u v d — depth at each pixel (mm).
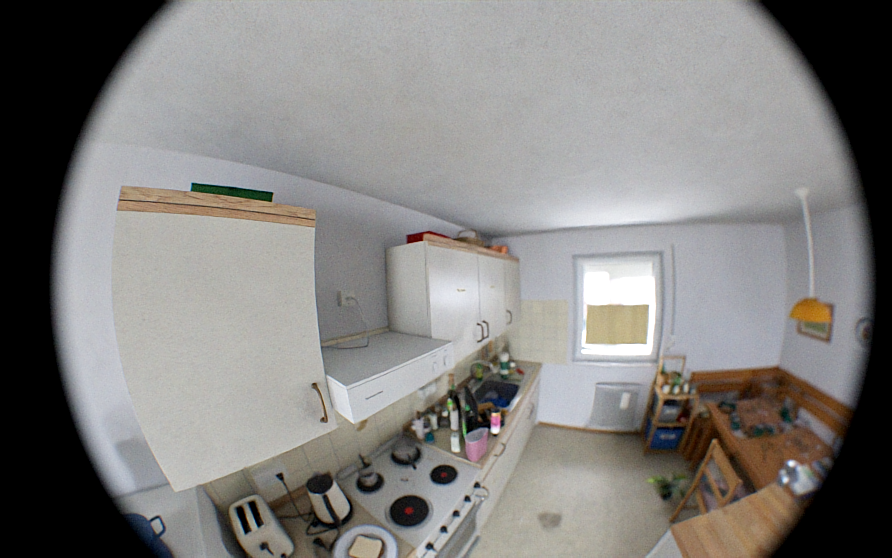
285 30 163
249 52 168
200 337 280
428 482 832
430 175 931
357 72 329
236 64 176
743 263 1128
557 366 2249
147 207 159
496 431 1153
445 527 591
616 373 1901
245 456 304
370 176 875
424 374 794
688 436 1180
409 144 671
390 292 1191
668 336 1615
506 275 2030
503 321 1935
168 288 220
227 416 299
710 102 256
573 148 681
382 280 1190
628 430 1692
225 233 338
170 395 190
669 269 1606
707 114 301
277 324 459
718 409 900
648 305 1774
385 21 215
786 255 779
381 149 678
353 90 382
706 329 1382
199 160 370
